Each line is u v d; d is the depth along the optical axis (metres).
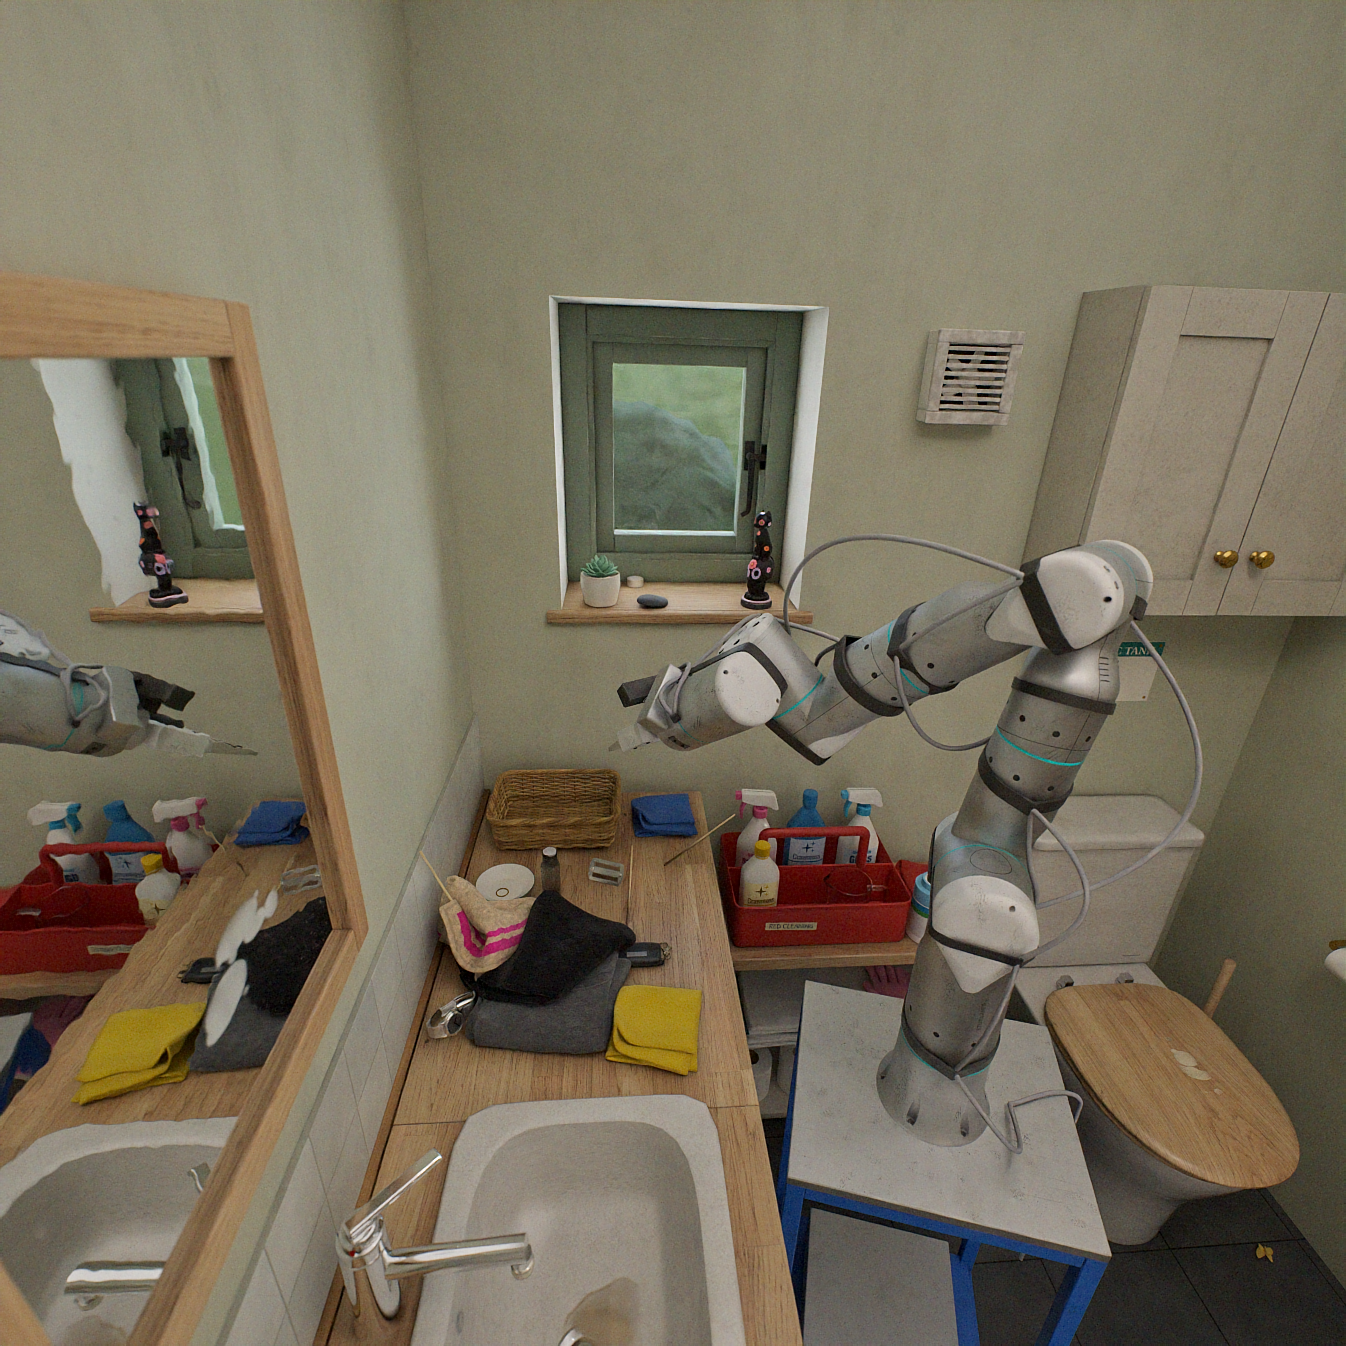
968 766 1.744
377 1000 0.928
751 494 1.605
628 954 1.197
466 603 1.479
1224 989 1.732
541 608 1.496
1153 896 1.716
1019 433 1.424
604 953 1.153
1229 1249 1.600
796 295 1.292
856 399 1.374
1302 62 1.207
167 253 0.518
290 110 0.714
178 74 0.532
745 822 1.761
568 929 1.178
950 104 1.193
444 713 1.324
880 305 1.310
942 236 1.272
